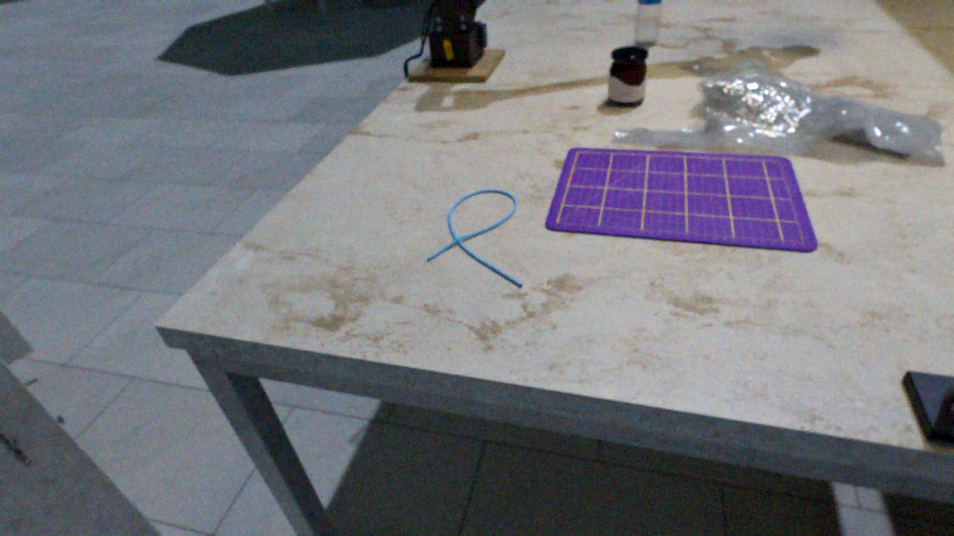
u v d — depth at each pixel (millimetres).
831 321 510
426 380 516
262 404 706
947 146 739
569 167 776
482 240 660
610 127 874
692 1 1417
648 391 465
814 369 468
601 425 503
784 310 526
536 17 1425
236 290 624
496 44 1271
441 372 503
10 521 896
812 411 436
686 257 601
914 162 714
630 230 645
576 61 1132
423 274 618
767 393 453
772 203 663
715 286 561
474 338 532
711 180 716
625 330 523
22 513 906
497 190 743
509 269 611
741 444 453
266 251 681
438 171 807
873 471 445
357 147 896
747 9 1319
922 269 554
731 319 523
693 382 469
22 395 843
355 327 559
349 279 622
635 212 673
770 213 647
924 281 540
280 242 694
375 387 564
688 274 579
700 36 1190
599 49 1180
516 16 1450
